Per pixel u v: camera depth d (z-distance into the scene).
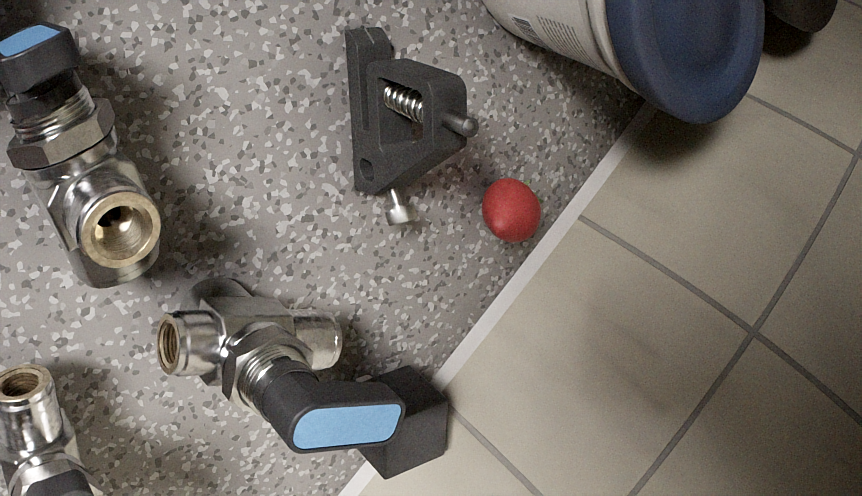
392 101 0.198
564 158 0.266
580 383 0.268
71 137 0.156
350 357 0.286
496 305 0.300
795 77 0.210
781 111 0.216
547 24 0.185
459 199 0.259
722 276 0.232
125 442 0.265
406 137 0.215
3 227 0.197
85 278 0.188
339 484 0.329
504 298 0.299
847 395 0.189
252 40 0.190
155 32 0.178
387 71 0.190
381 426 0.208
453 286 0.286
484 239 0.277
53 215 0.167
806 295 0.205
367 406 0.201
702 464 0.227
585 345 0.270
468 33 0.214
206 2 0.177
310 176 0.229
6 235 0.199
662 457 0.238
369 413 0.203
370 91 0.203
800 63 0.208
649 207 0.259
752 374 0.218
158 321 0.240
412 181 0.225
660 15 0.150
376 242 0.257
